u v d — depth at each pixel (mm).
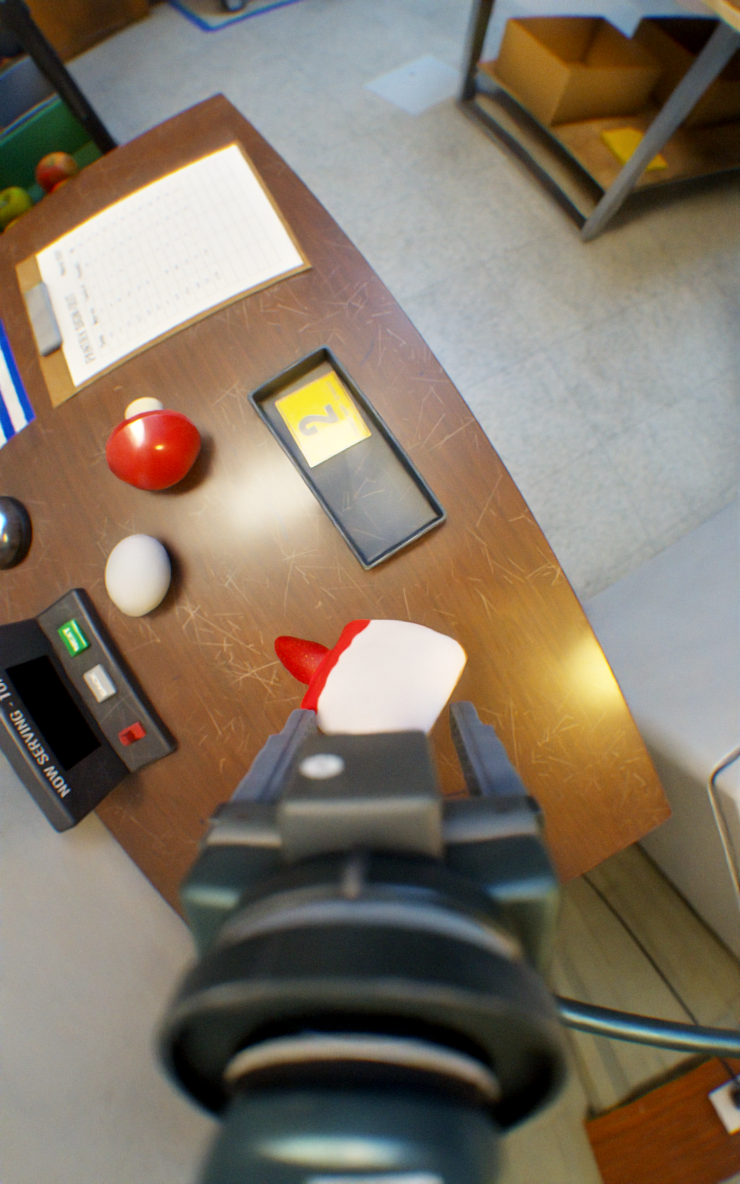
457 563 448
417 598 452
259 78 1062
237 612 457
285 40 1038
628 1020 259
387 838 83
